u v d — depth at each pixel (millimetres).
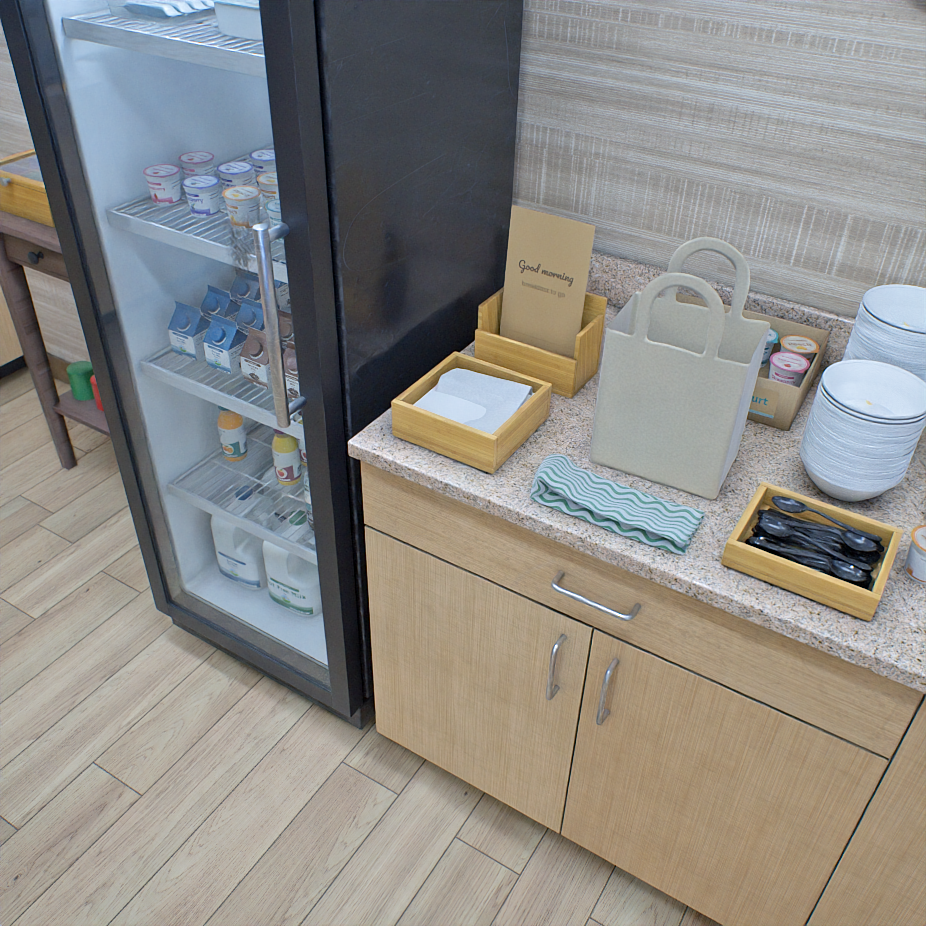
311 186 1273
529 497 1363
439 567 1557
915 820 1275
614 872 1837
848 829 1355
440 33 1412
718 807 1489
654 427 1341
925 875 1319
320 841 1877
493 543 1450
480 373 1546
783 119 1524
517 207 1522
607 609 1336
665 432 1336
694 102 1587
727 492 1383
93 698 2152
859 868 1386
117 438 1899
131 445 1896
